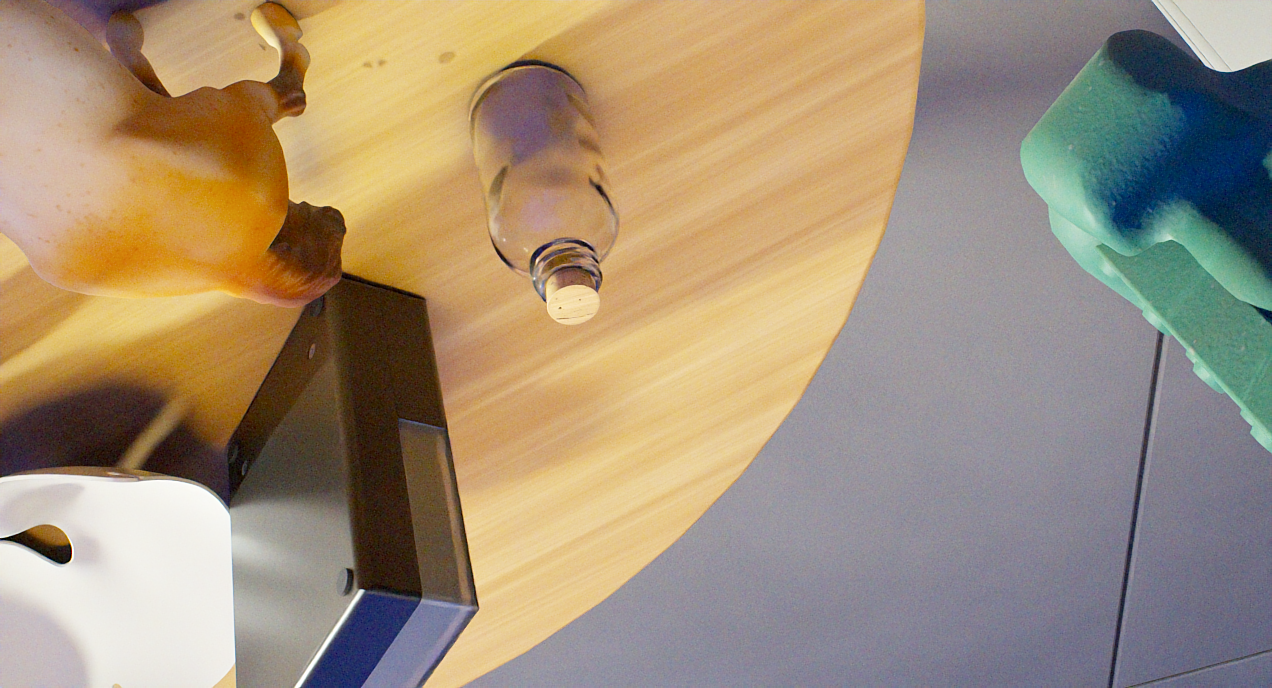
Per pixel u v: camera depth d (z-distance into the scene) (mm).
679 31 517
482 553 662
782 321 617
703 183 561
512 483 639
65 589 600
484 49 503
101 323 535
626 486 657
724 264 589
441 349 582
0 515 549
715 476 668
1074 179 119
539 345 593
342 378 506
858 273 610
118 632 604
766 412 649
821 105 552
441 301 567
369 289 547
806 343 628
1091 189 118
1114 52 122
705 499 676
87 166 356
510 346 589
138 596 598
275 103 430
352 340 521
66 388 550
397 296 553
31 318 527
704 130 546
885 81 552
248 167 387
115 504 575
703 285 594
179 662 604
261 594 511
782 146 559
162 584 594
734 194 568
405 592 451
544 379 605
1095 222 118
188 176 369
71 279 372
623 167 548
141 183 361
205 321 546
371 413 500
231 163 382
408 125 514
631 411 629
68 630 608
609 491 657
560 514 659
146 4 464
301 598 480
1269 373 103
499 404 608
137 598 598
